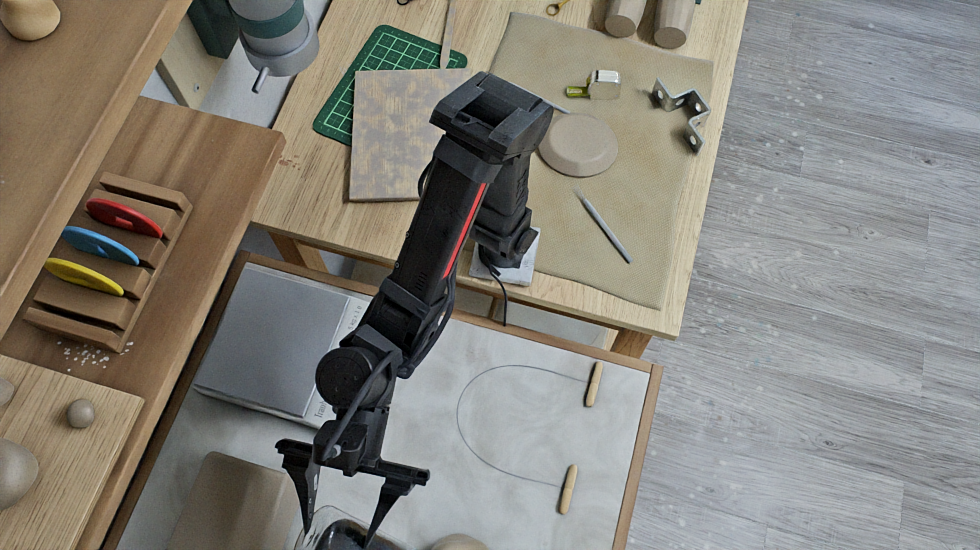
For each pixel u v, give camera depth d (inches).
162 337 30.84
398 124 49.82
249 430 45.96
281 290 47.40
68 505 27.88
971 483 74.44
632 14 51.35
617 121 50.46
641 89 51.47
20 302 18.72
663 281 46.06
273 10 35.67
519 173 35.65
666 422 76.89
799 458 75.45
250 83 47.47
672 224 47.48
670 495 74.16
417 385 46.97
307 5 52.41
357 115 50.10
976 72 93.14
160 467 45.15
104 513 28.27
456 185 30.86
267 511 40.17
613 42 52.97
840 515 73.36
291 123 50.62
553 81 51.76
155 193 31.95
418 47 52.80
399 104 50.42
